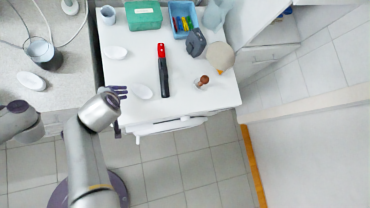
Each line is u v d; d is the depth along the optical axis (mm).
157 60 831
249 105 1587
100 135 1490
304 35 989
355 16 782
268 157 1581
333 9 837
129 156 1508
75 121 408
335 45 872
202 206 1558
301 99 1081
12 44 694
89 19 864
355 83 816
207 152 1665
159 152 1569
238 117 1770
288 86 1166
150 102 784
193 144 1651
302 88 1073
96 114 405
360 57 785
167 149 1589
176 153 1600
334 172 1052
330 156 1061
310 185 1218
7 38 699
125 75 783
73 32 761
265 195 1707
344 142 978
